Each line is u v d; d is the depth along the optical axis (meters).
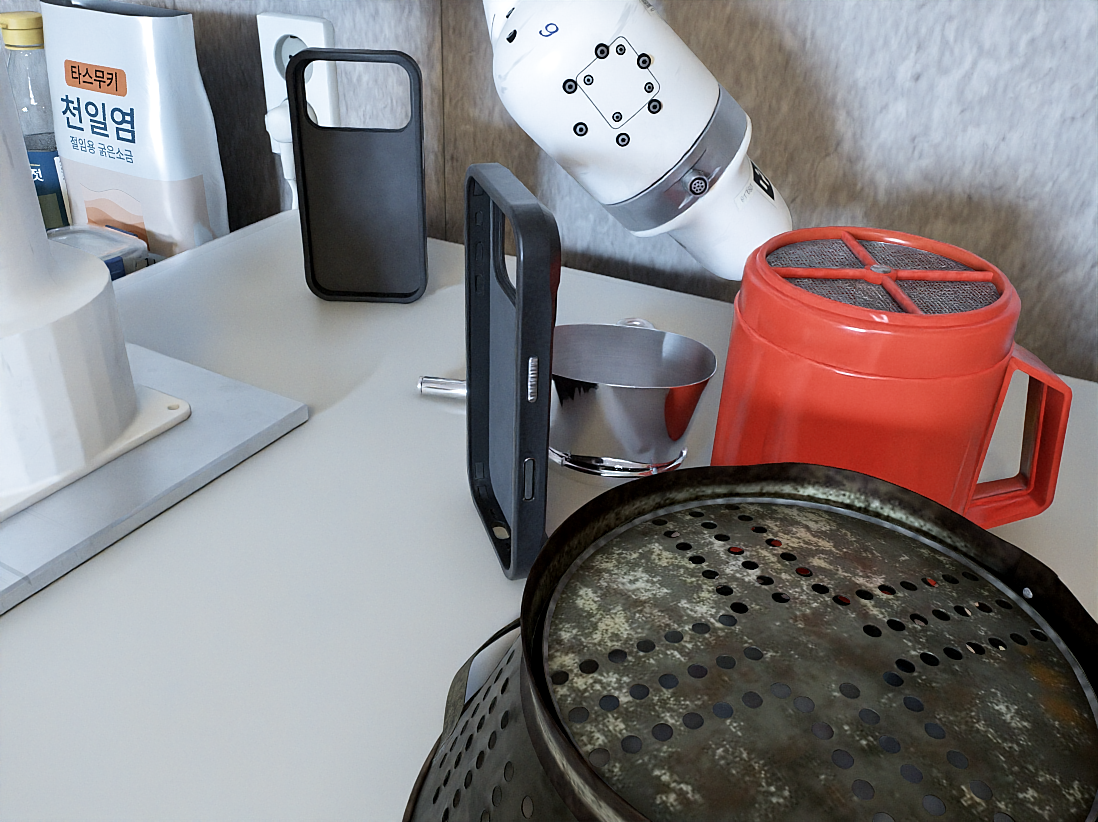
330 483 0.445
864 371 0.336
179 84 0.735
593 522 0.280
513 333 0.367
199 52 0.847
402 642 0.357
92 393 0.418
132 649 0.349
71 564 0.382
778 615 0.245
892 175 0.630
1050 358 0.636
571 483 0.452
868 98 0.616
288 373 0.536
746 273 0.372
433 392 0.513
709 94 0.416
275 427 0.470
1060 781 0.209
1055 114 0.573
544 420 0.343
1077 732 0.222
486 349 0.408
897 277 0.370
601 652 0.236
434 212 0.809
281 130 0.794
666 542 0.276
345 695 0.333
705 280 0.724
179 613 0.366
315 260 0.619
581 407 0.429
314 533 0.412
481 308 0.397
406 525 0.419
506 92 0.405
